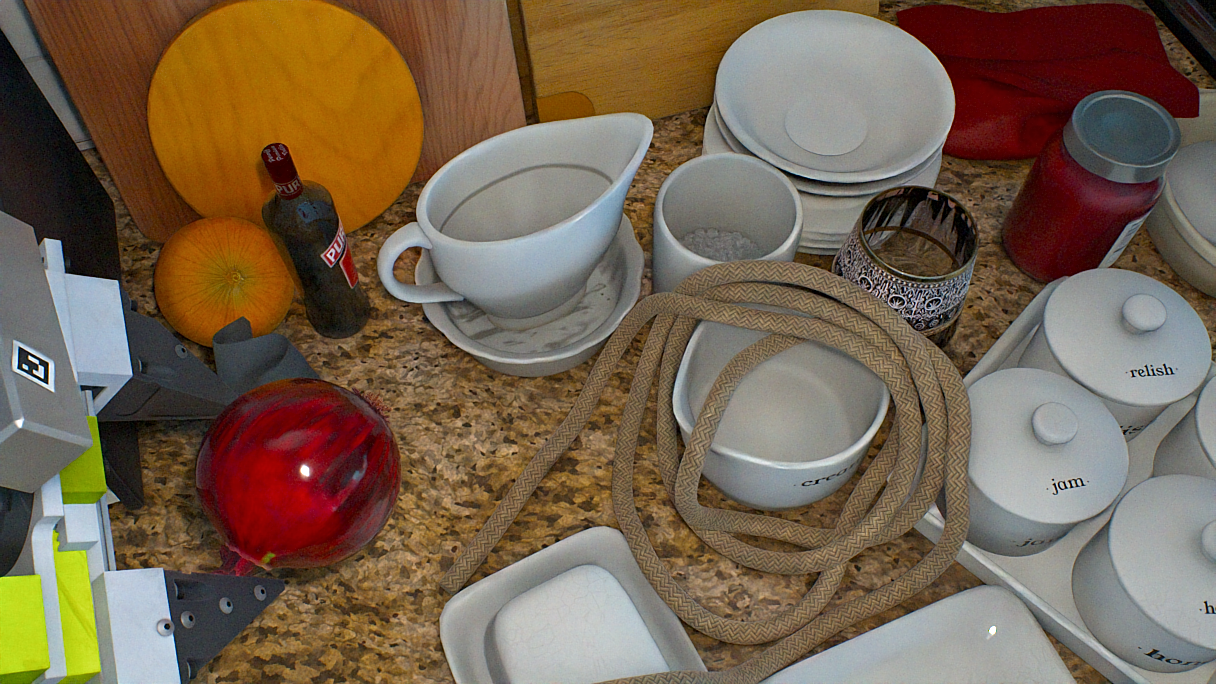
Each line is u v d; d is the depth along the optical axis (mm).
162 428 625
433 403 632
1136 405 547
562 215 643
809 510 593
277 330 661
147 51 607
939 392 539
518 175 615
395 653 552
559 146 602
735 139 649
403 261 690
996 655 542
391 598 568
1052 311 575
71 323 375
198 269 598
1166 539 497
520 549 582
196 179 643
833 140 672
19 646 305
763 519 578
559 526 590
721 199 650
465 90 685
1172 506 507
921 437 544
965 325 659
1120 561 499
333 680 545
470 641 548
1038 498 513
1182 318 566
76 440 279
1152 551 495
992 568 543
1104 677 543
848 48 693
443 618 544
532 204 635
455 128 700
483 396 635
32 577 317
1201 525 499
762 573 574
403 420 626
